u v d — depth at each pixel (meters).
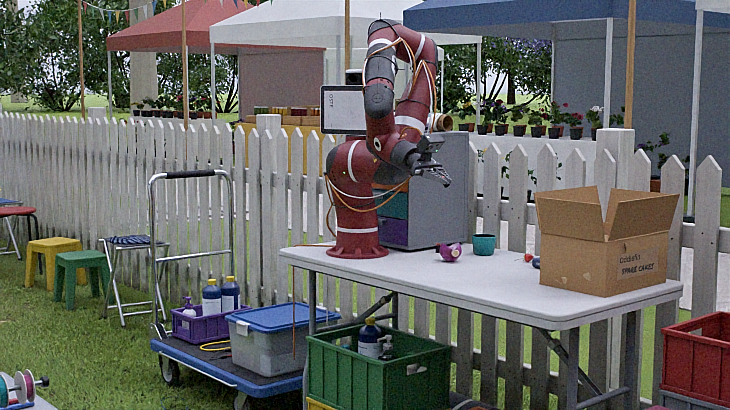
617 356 2.987
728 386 2.211
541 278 2.541
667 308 2.726
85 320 4.881
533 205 3.114
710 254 2.606
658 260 2.538
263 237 4.362
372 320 3.138
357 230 2.940
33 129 6.522
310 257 2.951
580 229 2.414
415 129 2.579
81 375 3.956
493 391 3.296
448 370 2.957
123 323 4.746
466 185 3.173
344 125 2.957
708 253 2.611
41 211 6.576
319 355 3.016
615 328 2.963
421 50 2.892
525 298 2.377
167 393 3.713
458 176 3.143
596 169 2.881
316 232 4.041
